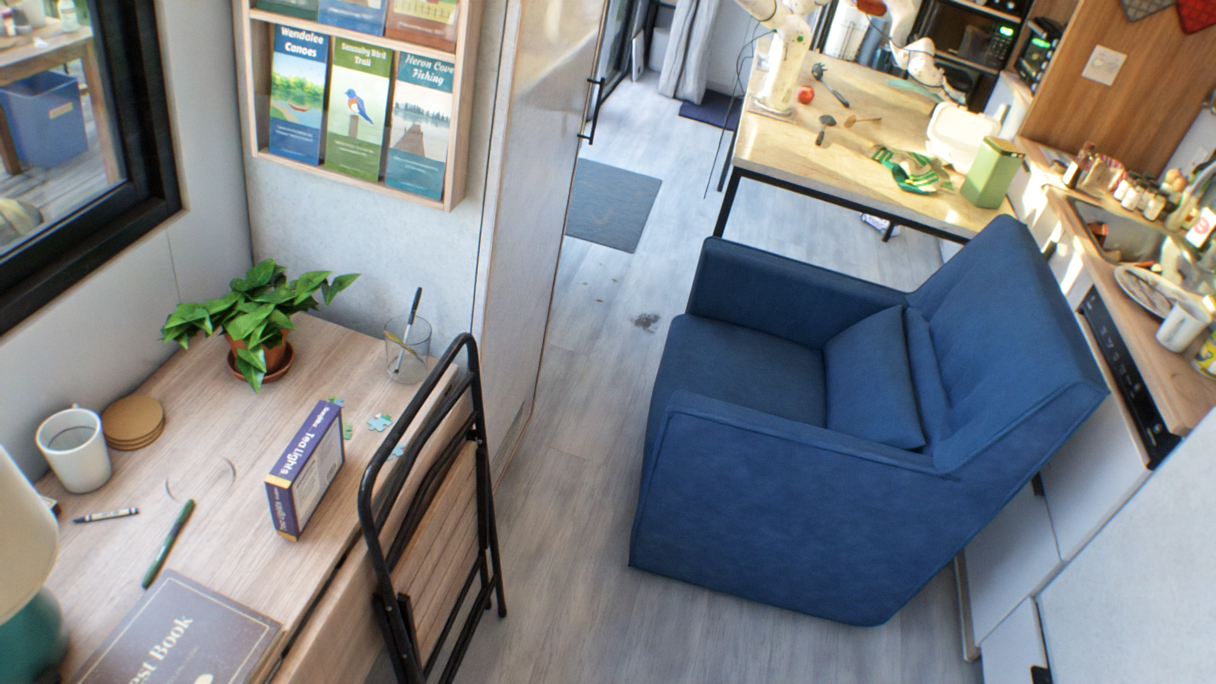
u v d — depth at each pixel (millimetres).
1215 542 1107
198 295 1225
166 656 792
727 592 1860
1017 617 1650
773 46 2827
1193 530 1164
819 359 2065
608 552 1949
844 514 1597
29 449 925
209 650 811
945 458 1493
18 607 628
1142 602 1232
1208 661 1045
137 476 996
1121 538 1354
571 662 1682
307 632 903
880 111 2757
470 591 1781
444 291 1282
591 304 2796
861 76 3103
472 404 1429
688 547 1763
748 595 1848
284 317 1131
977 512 1522
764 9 2238
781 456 1530
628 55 4754
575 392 2409
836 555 1683
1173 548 1199
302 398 1181
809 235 3564
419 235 1227
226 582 904
